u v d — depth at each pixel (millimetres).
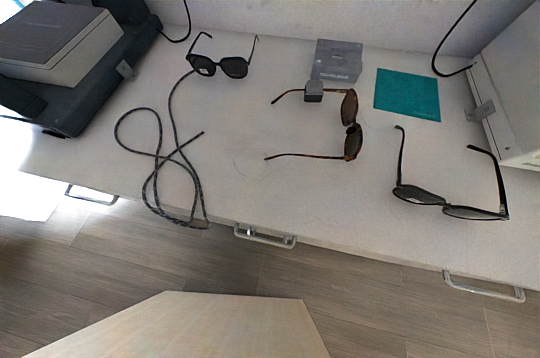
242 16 390
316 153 280
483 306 890
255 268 974
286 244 324
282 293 925
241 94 335
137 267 985
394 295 914
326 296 917
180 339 470
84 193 1168
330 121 305
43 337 867
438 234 229
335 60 325
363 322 871
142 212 1110
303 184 259
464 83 337
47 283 960
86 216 1105
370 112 312
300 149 284
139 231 1064
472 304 894
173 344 447
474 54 363
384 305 898
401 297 910
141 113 319
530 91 237
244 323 578
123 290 942
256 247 1018
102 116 318
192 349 431
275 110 317
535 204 242
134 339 459
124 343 440
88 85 302
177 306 687
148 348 426
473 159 272
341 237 229
